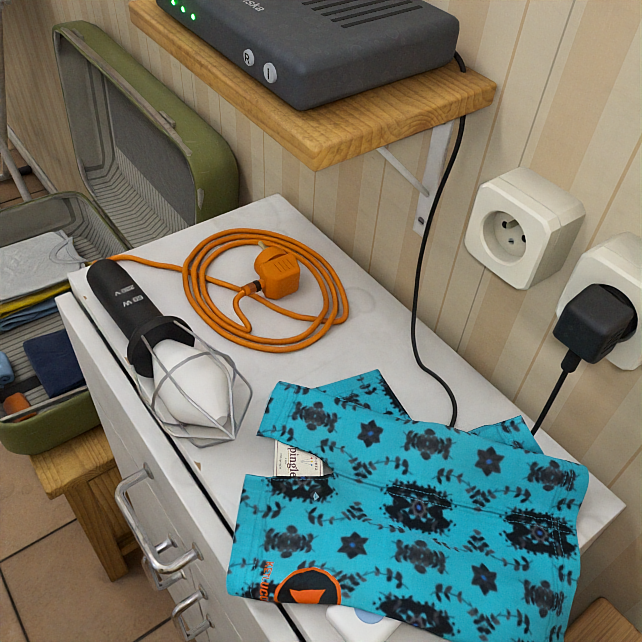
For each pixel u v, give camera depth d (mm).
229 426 526
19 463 1422
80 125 1160
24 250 1153
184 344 525
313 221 739
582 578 603
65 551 1291
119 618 1208
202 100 849
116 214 1170
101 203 1188
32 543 1301
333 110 400
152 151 1038
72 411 902
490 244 467
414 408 548
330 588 414
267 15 406
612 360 411
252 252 678
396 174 576
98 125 1178
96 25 1022
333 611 413
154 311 552
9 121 2221
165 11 479
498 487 474
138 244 1114
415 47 408
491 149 472
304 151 378
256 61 397
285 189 763
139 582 1256
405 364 582
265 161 775
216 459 504
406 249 612
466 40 448
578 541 472
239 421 482
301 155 383
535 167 446
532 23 401
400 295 655
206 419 479
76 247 1255
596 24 367
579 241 441
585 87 389
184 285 630
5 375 995
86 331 618
